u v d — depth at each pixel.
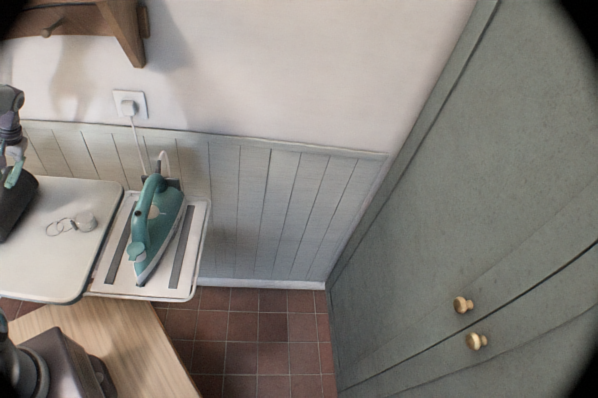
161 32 0.630
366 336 1.048
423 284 0.744
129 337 0.693
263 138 0.876
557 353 0.371
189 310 1.474
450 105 0.686
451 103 0.682
